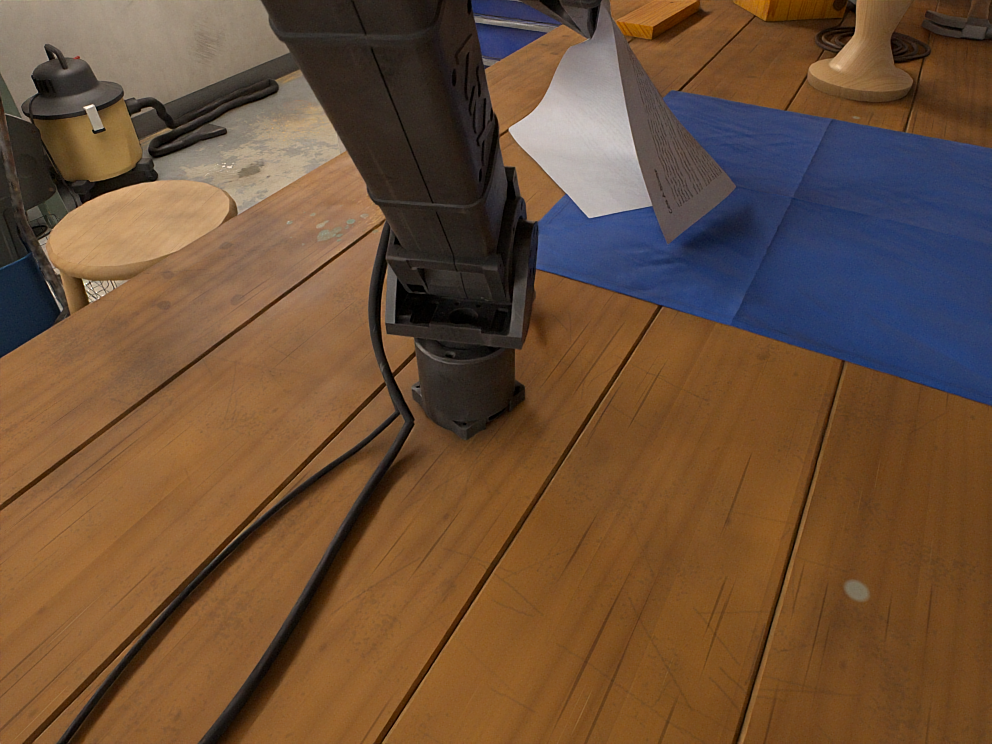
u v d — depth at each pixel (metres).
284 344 0.484
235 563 0.350
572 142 0.719
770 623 0.322
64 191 2.640
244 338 0.490
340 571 0.346
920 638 0.313
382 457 0.403
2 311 1.515
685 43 1.000
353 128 0.243
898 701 0.292
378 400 0.440
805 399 0.433
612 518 0.367
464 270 0.345
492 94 0.851
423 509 0.374
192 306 0.521
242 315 0.511
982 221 0.598
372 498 0.380
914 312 0.499
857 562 0.344
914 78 0.879
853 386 0.442
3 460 0.405
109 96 2.441
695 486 0.383
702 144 0.727
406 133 0.241
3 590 0.339
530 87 0.868
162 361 0.473
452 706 0.295
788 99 0.825
